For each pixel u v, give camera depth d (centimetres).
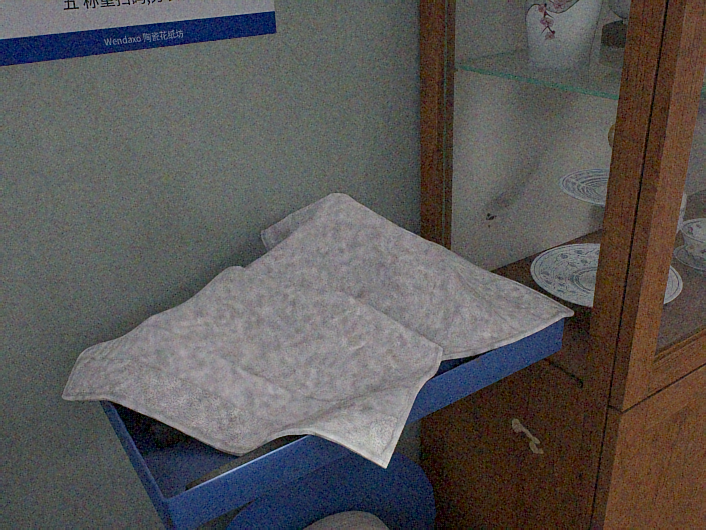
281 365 67.3
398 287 71.6
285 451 56.1
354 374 66.9
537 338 70.2
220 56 74.9
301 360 67.9
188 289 82.8
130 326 80.3
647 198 65.5
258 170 82.4
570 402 82.4
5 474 78.1
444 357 67.5
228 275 72.0
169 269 80.5
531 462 92.1
